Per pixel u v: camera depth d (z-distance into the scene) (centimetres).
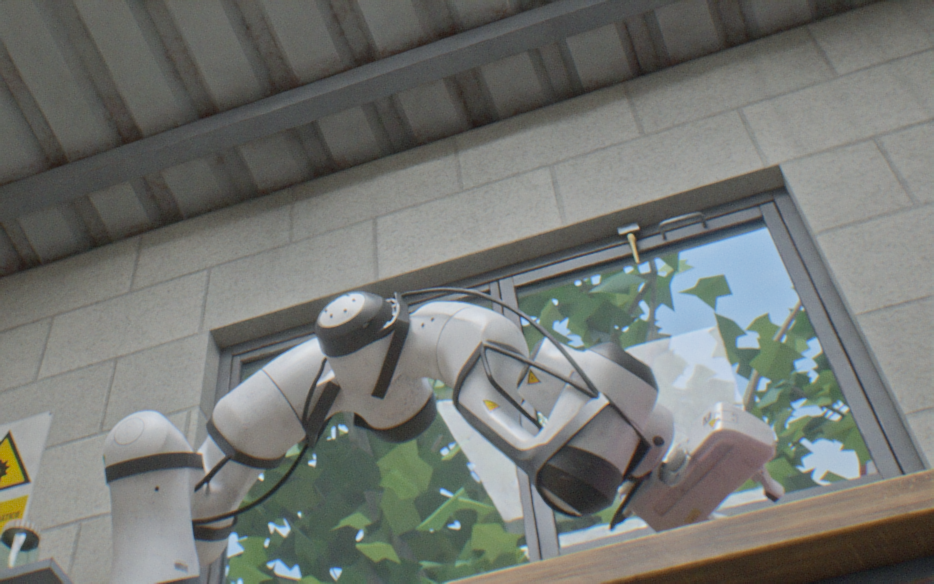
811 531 107.0
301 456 167.9
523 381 141.9
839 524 106.5
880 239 206.3
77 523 224.7
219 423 165.2
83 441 242.2
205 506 161.5
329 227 267.8
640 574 109.9
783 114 240.8
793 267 215.9
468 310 157.4
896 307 194.0
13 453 247.2
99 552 216.9
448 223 253.3
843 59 247.2
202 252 278.5
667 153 244.7
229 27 273.0
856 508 107.1
